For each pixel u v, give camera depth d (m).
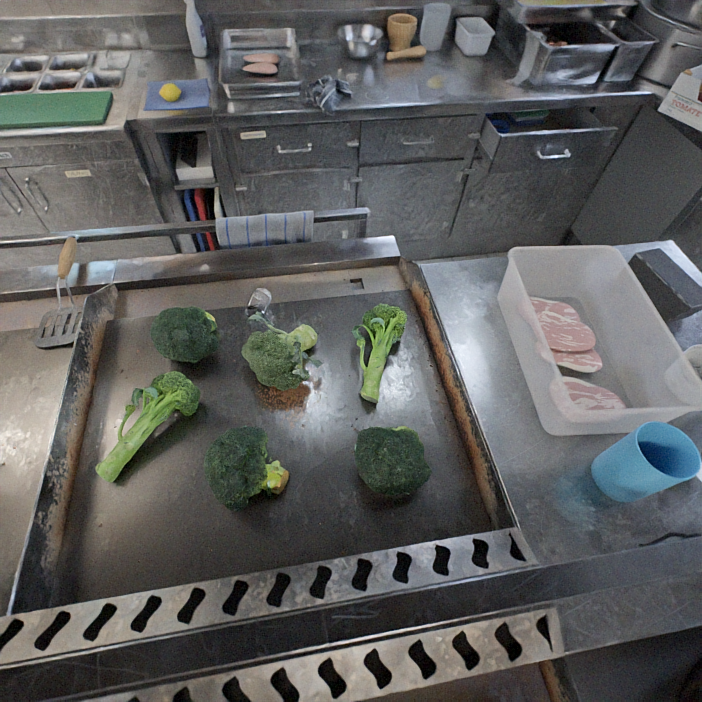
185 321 0.843
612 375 0.820
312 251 1.129
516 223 2.278
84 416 0.831
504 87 1.736
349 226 2.131
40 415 0.837
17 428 0.821
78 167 1.600
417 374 0.915
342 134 1.715
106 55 1.741
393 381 0.904
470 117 1.742
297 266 1.101
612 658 0.635
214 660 0.446
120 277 1.057
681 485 0.699
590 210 2.223
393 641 0.545
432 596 0.485
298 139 1.703
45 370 0.897
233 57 1.831
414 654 0.570
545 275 0.973
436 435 0.835
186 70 1.750
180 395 0.780
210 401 0.865
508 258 1.002
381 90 1.693
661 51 1.728
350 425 0.842
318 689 0.529
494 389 0.795
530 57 1.743
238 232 1.169
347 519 0.740
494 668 0.553
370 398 0.854
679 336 0.880
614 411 0.753
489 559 0.610
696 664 0.634
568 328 0.845
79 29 1.765
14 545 0.702
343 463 0.797
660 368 0.832
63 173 1.610
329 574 0.623
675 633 0.656
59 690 0.429
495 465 0.712
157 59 1.802
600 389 0.779
